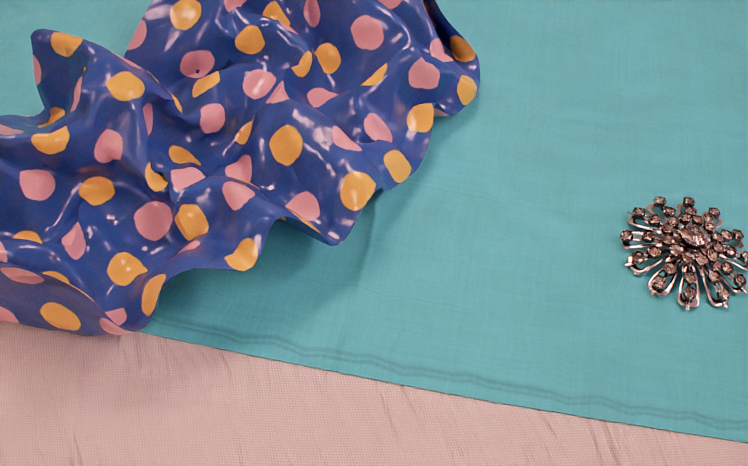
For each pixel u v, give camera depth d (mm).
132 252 390
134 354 373
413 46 445
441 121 468
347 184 396
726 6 555
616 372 382
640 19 536
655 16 540
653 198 445
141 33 464
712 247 414
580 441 361
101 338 376
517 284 407
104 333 359
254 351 377
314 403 365
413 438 358
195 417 357
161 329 380
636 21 535
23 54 482
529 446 359
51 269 367
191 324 383
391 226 423
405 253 414
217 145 436
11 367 364
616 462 356
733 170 462
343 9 458
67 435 348
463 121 469
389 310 394
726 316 403
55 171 390
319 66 458
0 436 344
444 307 397
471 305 399
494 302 400
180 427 354
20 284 347
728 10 552
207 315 386
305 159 408
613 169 455
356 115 437
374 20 451
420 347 384
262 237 366
